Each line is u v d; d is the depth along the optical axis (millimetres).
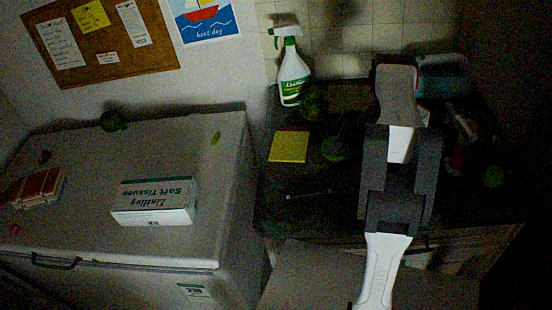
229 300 985
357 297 500
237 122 1144
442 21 917
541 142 1090
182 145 1108
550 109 1012
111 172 1076
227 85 1197
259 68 1134
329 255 758
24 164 1218
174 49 1095
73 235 907
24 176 1160
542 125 1075
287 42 910
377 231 403
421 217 373
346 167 842
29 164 1210
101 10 984
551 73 977
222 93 1226
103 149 1177
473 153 797
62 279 1068
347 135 631
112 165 1101
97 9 982
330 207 765
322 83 1123
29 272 1085
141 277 926
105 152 1162
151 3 966
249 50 1085
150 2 964
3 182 1162
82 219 947
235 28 1026
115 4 970
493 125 854
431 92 953
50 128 1432
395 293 662
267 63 1107
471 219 679
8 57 1139
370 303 481
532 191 678
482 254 848
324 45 1036
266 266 1442
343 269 726
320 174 840
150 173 1038
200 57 1118
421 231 785
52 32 1046
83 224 932
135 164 1083
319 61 1082
